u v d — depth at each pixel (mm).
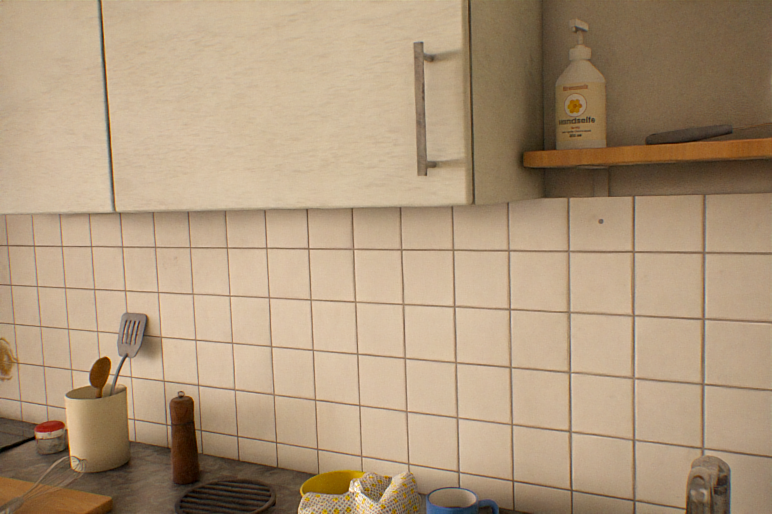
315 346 1415
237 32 1010
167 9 1064
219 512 1260
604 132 1048
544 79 1168
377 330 1347
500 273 1226
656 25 1083
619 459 1163
